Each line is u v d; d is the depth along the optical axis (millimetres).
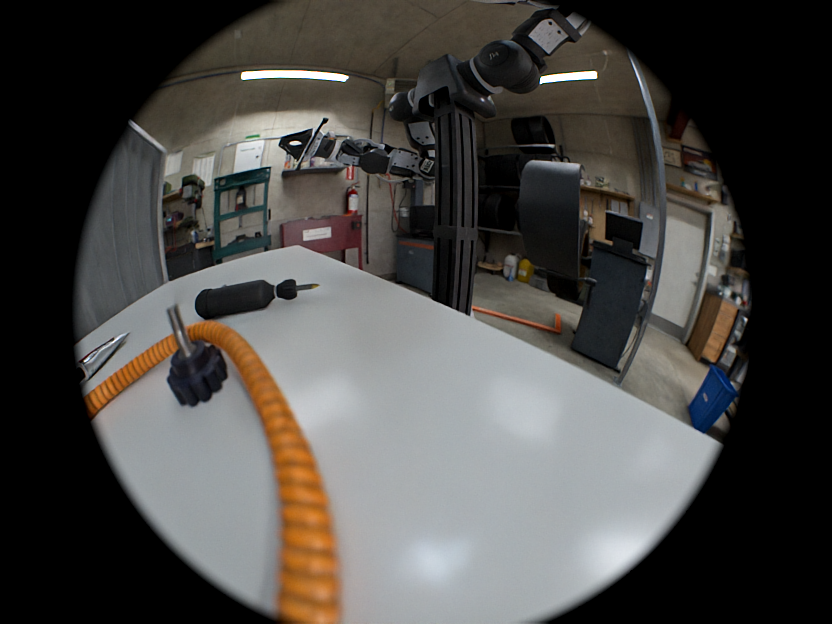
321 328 153
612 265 942
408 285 2836
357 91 1583
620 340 959
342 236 1843
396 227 2826
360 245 1984
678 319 1129
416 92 274
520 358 120
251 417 67
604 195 1801
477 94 223
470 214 372
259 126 1166
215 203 1057
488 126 2943
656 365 888
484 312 2034
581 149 1761
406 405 89
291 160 1648
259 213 1686
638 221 659
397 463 61
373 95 1732
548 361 114
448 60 177
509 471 53
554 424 69
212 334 86
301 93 1210
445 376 108
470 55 983
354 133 1920
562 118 1694
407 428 77
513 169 2422
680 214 766
